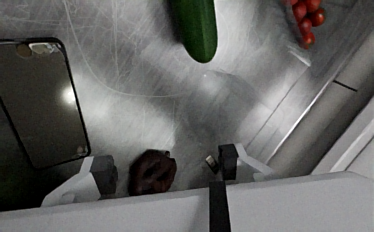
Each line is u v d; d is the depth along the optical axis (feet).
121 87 0.978
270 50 1.380
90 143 1.033
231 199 0.355
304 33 1.330
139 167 1.218
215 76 1.243
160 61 1.017
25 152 0.874
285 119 1.699
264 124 1.780
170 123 1.237
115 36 0.862
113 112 1.017
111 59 0.896
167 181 1.404
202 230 0.314
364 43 1.583
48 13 0.719
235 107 1.475
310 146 1.623
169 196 0.359
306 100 1.649
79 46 0.813
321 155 1.568
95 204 0.345
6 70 0.716
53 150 0.931
